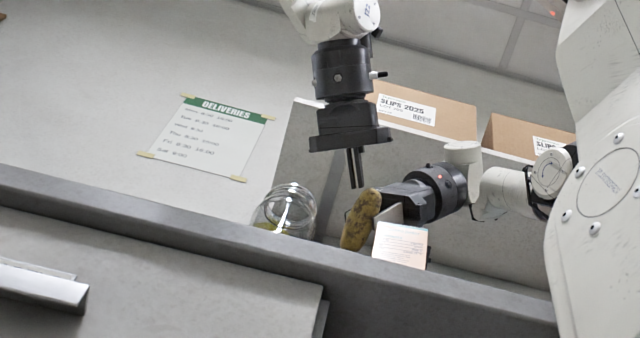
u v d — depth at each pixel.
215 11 2.461
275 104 2.069
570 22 0.619
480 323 0.761
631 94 0.527
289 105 2.085
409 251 0.900
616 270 0.330
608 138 0.409
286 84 2.180
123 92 1.912
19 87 1.807
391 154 1.570
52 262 0.673
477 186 1.318
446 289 0.760
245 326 0.672
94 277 0.672
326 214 1.626
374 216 1.124
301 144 1.565
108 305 0.650
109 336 0.623
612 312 0.315
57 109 1.775
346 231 1.121
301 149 1.570
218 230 0.741
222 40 2.302
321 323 0.725
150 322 0.647
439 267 1.671
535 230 1.636
